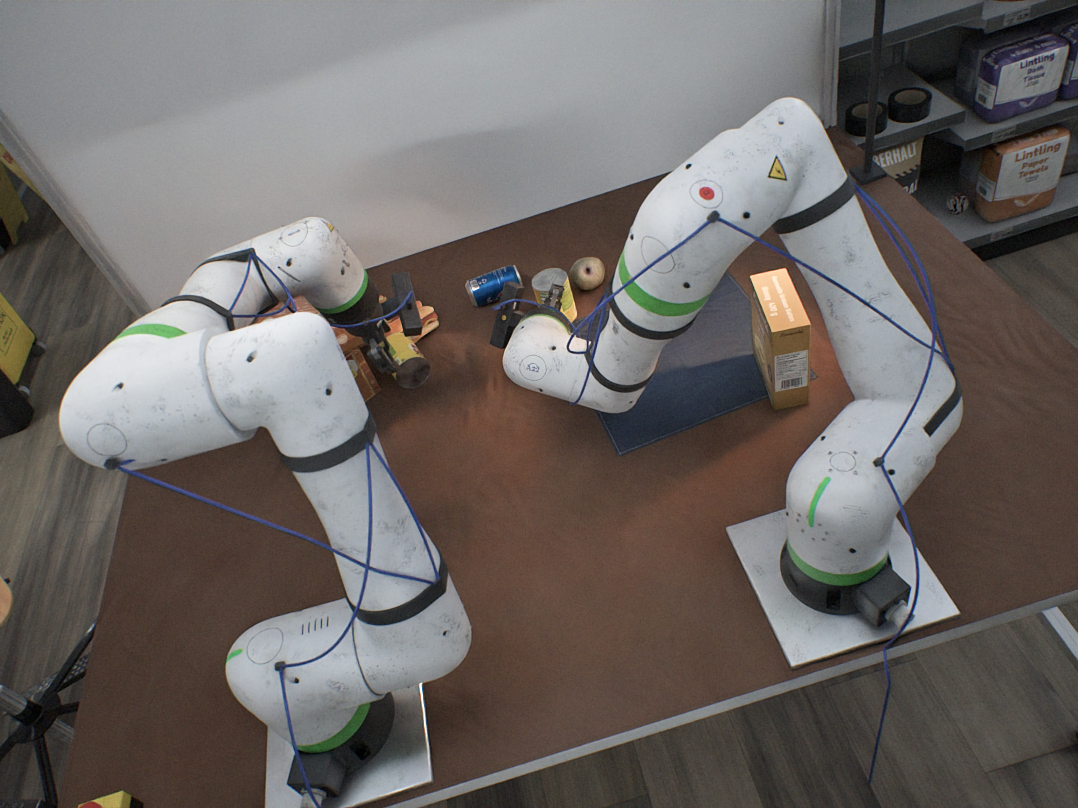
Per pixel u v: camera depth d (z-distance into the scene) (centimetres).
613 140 191.9
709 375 150.9
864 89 245.8
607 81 181.6
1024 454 125.0
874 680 185.0
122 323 362.6
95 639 140.7
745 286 165.8
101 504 283.7
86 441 79.4
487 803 185.4
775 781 175.2
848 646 109.6
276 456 162.3
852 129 229.3
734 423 141.9
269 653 99.7
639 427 146.1
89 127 164.9
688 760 182.1
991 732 172.3
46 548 274.8
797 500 101.4
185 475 164.4
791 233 100.2
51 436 317.1
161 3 152.5
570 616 123.3
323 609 103.3
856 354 104.8
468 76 174.2
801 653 110.4
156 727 126.2
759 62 186.2
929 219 167.3
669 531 129.8
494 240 197.7
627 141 192.9
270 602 137.8
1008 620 113.8
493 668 120.3
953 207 262.7
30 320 382.7
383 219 193.3
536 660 119.6
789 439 136.9
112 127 165.9
